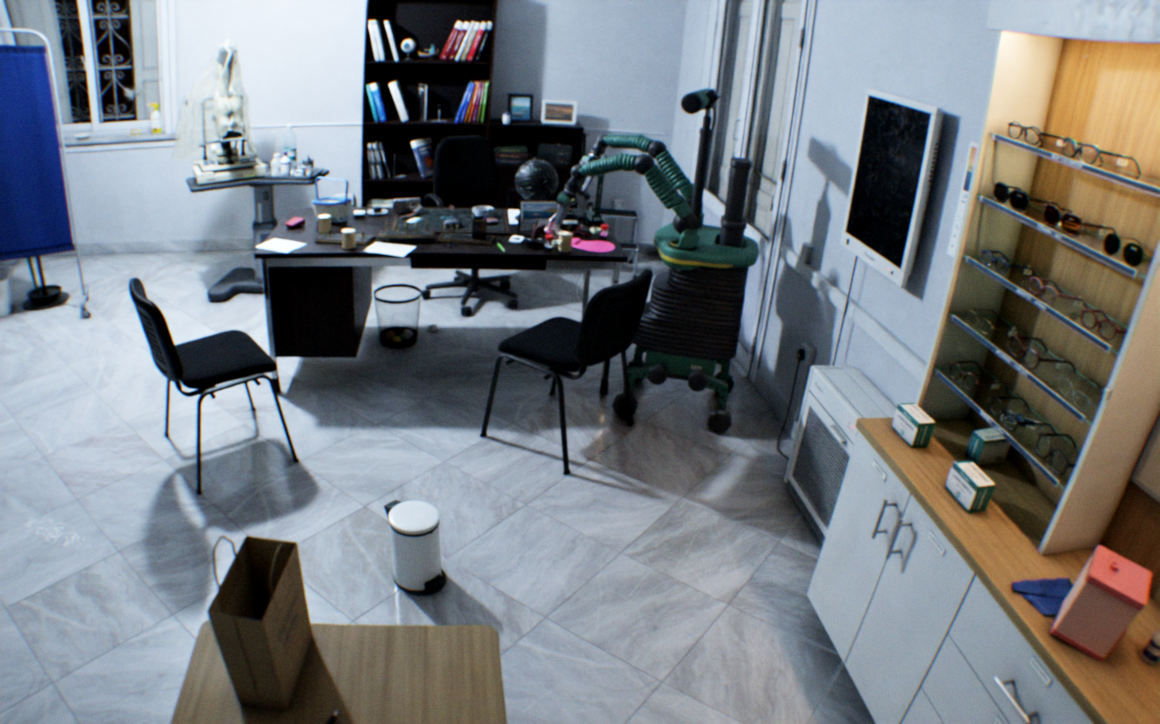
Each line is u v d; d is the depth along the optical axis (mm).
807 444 3049
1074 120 1728
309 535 2717
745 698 2194
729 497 3185
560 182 5507
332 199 3862
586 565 2730
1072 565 1598
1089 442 1495
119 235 5402
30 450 2940
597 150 3738
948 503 1825
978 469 1825
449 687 1276
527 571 2673
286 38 4983
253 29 4903
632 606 2550
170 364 2624
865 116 2788
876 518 2099
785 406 3756
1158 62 1463
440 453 3315
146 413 3349
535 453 3383
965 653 1629
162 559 2467
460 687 1279
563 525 2934
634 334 3360
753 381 4176
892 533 2008
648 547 2850
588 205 5878
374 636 1366
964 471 1812
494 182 4909
